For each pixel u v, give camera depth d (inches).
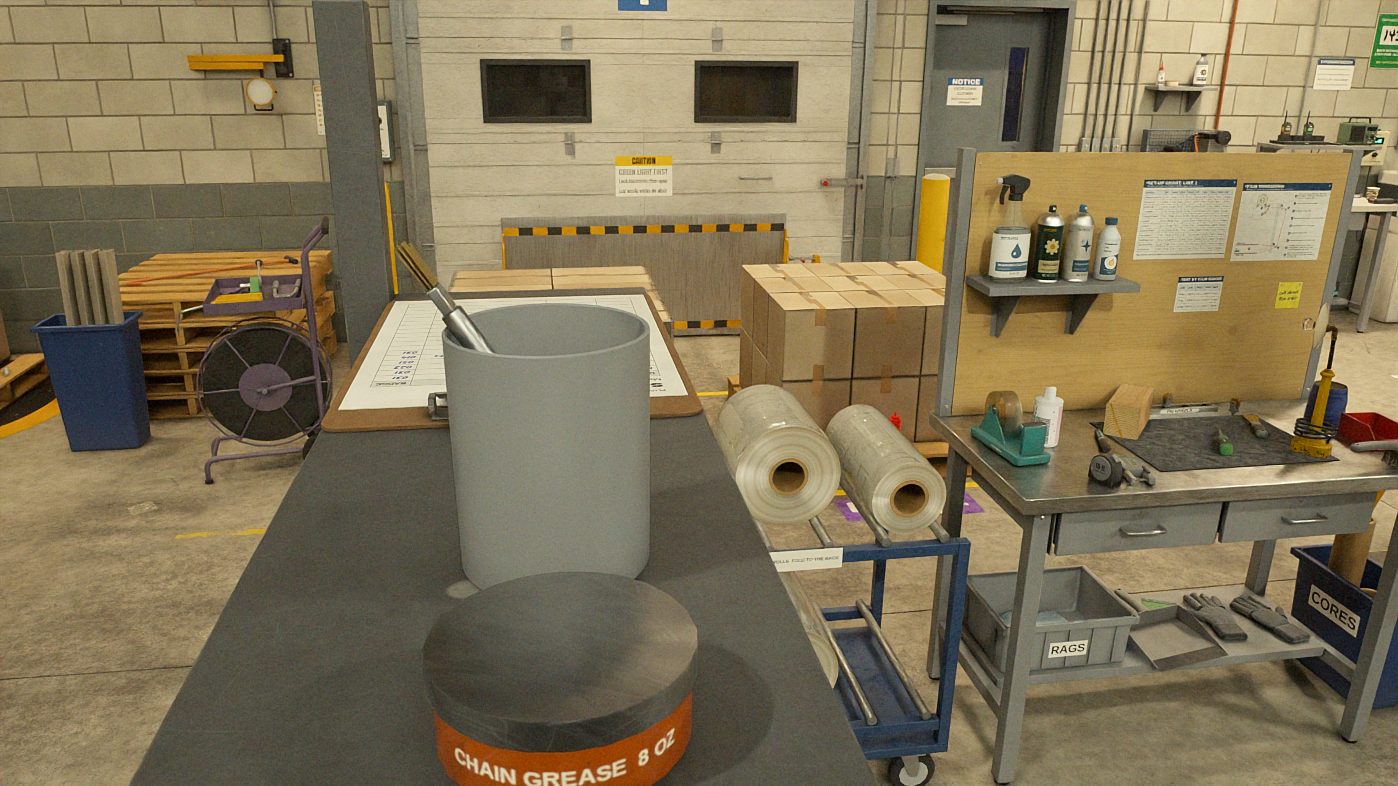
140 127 231.99
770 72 323.28
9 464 179.31
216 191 239.07
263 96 228.65
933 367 176.20
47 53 223.66
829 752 12.73
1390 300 282.19
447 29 232.87
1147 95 267.84
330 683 13.99
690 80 245.33
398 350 28.84
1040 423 97.03
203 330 211.23
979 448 101.75
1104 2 257.77
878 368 174.51
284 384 171.44
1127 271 108.19
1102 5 257.94
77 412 182.69
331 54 31.98
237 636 15.07
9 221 233.91
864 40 248.63
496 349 17.46
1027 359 109.77
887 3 249.37
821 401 174.91
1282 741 110.03
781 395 98.74
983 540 155.48
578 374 14.84
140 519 159.16
